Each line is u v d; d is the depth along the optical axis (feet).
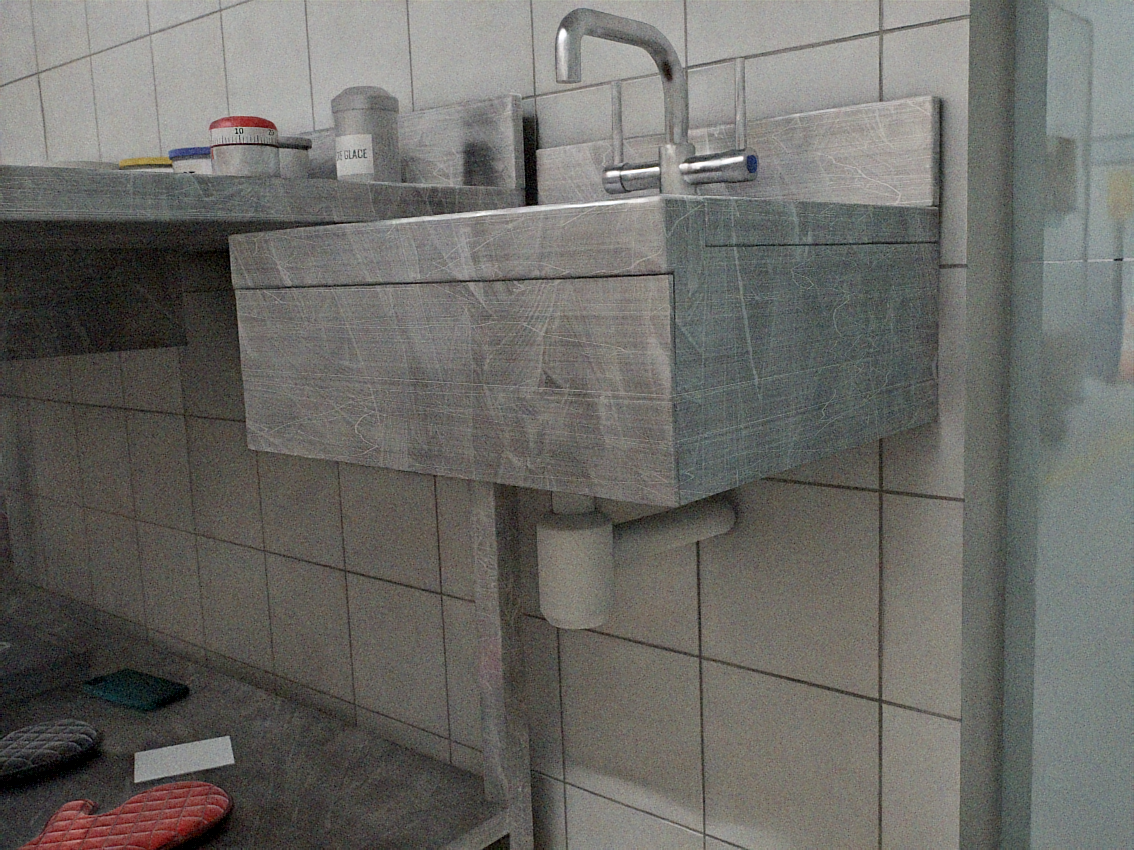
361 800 4.121
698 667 3.695
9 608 6.814
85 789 4.303
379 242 2.468
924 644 3.141
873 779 3.309
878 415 2.701
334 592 5.040
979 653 3.187
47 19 6.138
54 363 6.666
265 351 2.849
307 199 3.106
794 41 3.158
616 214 2.013
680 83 3.142
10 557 7.104
